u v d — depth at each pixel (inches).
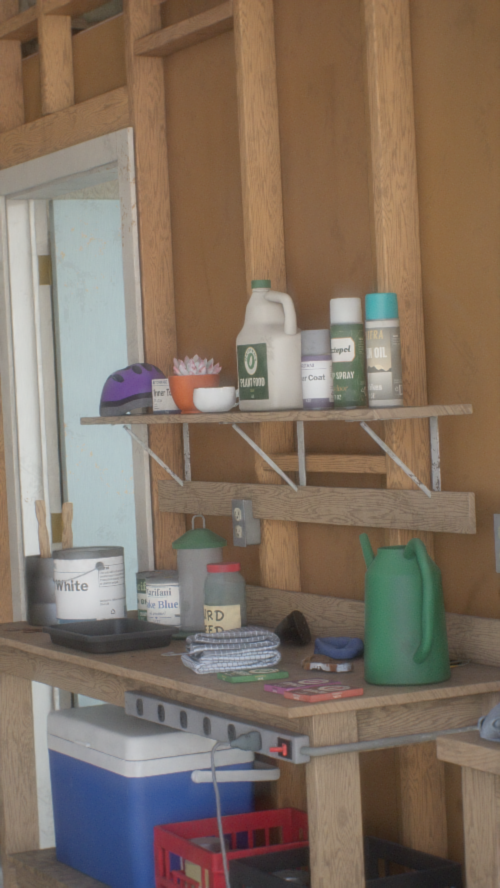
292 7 185.15
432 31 164.64
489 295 159.48
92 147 216.87
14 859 196.69
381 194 166.38
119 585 190.28
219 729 151.81
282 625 171.54
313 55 182.20
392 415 152.68
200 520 208.29
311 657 160.47
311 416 160.37
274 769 182.85
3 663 196.35
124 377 196.93
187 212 207.04
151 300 209.52
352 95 176.50
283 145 188.12
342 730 142.22
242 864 155.24
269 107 188.08
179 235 209.02
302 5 183.48
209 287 203.49
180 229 208.73
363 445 178.13
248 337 174.40
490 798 117.84
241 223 196.52
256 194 187.49
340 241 179.75
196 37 199.15
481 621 154.86
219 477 203.83
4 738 198.63
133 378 196.28
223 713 153.28
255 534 188.32
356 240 177.26
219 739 151.90
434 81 164.79
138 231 209.53
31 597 197.45
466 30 160.27
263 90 187.79
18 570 243.84
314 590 187.52
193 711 155.72
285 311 172.16
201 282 205.05
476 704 148.96
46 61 229.95
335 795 141.99
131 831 178.04
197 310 206.22
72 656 173.43
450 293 164.43
